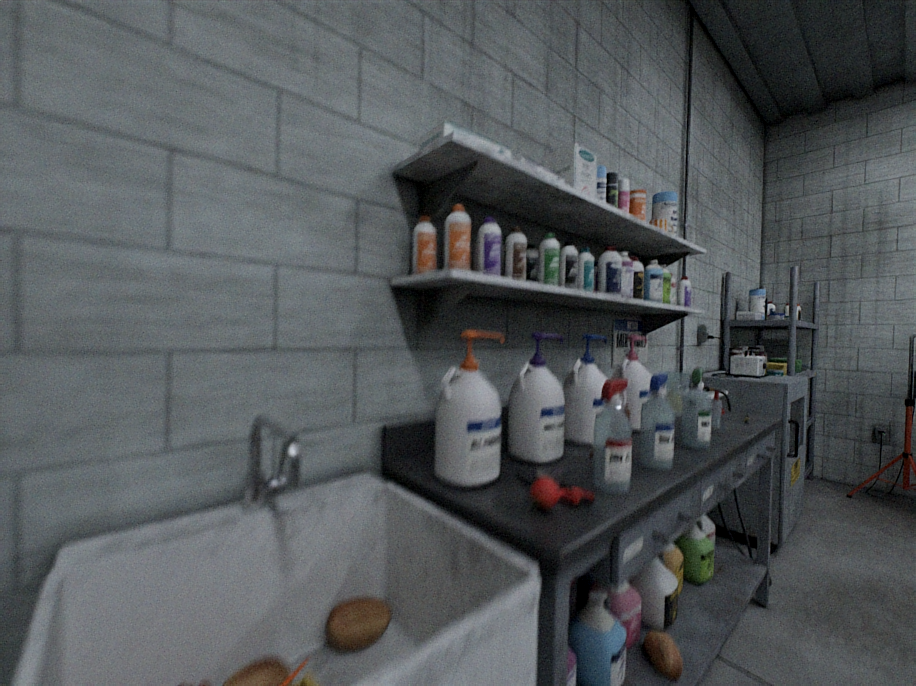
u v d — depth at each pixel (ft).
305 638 2.842
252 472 2.729
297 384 3.145
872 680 4.794
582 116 5.745
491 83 4.493
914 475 10.388
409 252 3.817
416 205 3.856
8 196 2.111
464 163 3.402
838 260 11.504
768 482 6.016
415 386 3.907
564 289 4.009
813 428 11.646
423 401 3.977
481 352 4.504
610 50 6.220
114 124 2.383
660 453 3.542
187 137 2.625
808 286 12.002
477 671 1.751
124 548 2.231
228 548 2.499
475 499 2.837
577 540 2.299
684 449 4.229
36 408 2.200
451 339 4.201
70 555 2.152
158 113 2.520
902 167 10.571
